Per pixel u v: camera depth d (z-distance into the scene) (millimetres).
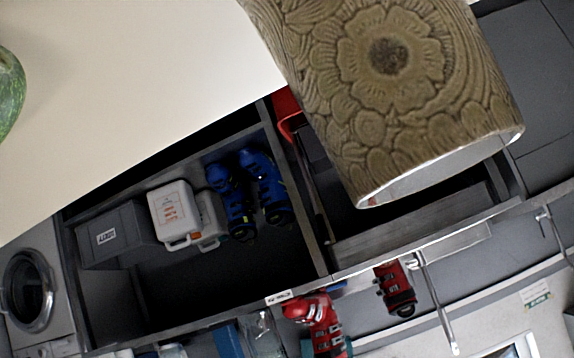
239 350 1809
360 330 1789
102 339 1739
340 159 110
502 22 1286
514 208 1309
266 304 1317
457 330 1658
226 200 1726
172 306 2092
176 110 214
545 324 1533
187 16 149
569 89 1172
